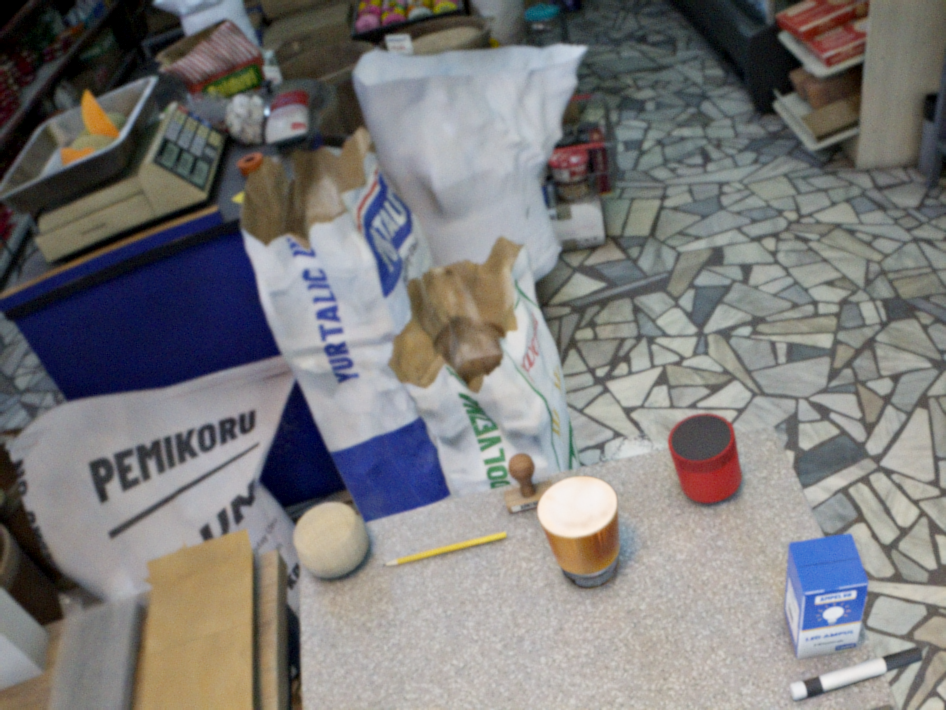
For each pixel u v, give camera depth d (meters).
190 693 0.860
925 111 2.636
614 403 2.247
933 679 1.836
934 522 2.043
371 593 0.949
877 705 0.874
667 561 0.962
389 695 0.885
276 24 3.070
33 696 0.891
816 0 2.567
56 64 3.155
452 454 1.332
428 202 1.923
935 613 1.918
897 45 2.454
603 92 3.259
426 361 1.279
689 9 3.577
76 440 1.188
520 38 2.863
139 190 1.334
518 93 1.876
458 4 2.430
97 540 1.261
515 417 1.268
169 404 1.350
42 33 3.185
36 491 1.147
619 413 2.228
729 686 0.886
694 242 2.623
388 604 0.941
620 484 1.019
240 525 1.510
